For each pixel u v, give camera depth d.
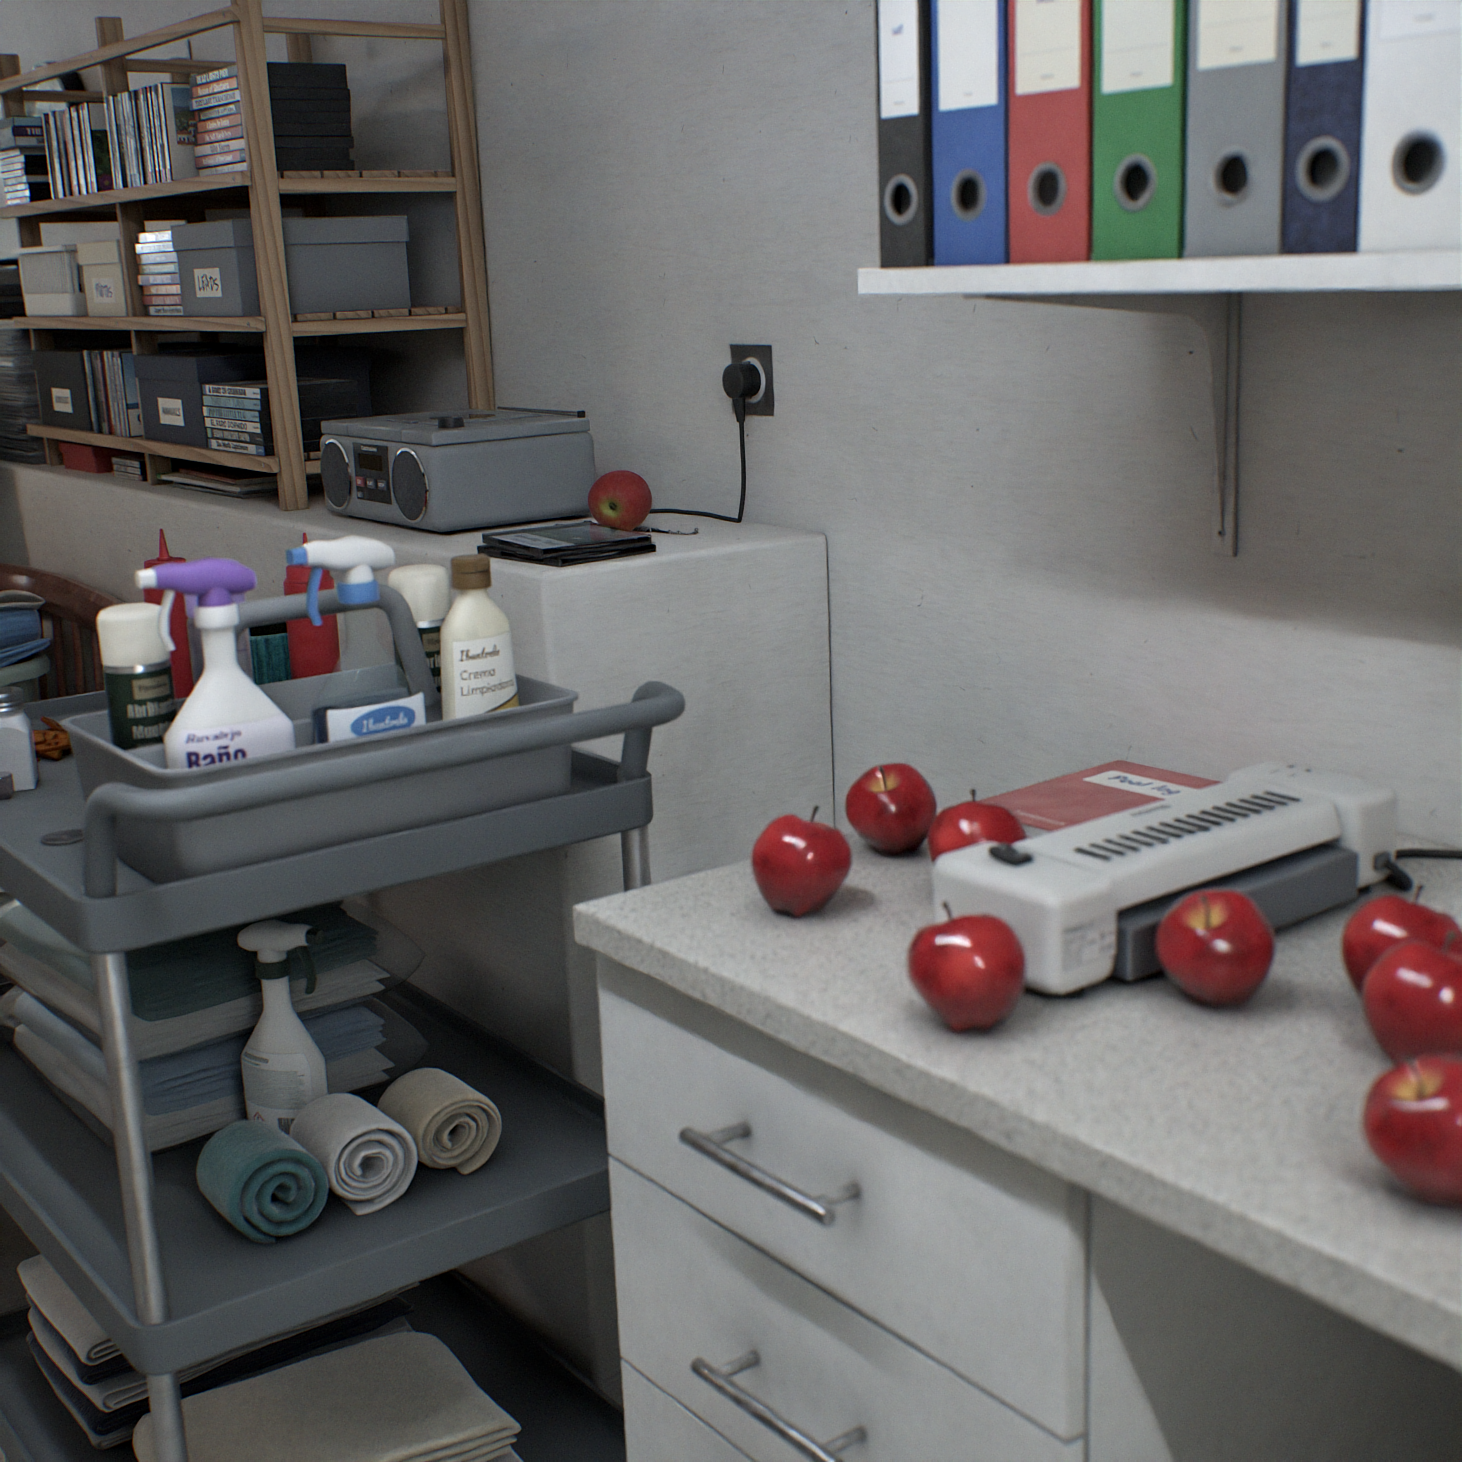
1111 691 1.783
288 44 2.832
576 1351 2.119
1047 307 1.761
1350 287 1.129
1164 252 1.249
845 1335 1.289
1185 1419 1.187
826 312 2.015
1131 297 1.520
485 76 2.477
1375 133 1.104
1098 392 1.730
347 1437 1.825
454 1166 1.826
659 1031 1.414
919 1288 1.212
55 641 3.030
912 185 1.420
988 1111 1.098
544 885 1.984
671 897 1.459
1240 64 1.177
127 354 2.805
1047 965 1.212
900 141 1.422
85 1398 2.008
